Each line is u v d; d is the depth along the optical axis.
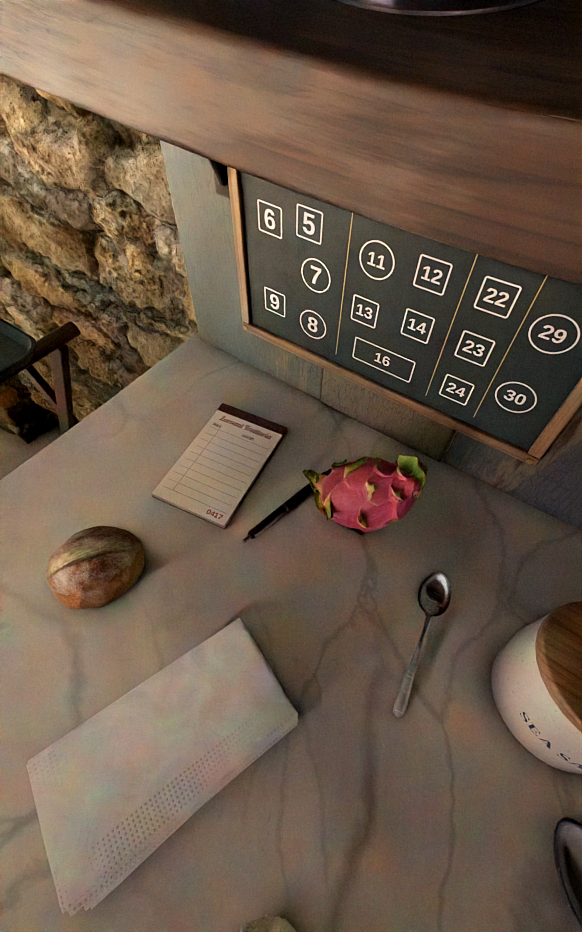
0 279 1.139
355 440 0.571
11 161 0.772
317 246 0.438
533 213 0.108
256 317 0.554
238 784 0.369
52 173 0.700
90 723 0.350
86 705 0.399
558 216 0.106
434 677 0.414
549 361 0.384
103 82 0.155
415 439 0.549
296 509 0.511
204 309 0.624
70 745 0.342
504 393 0.427
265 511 0.509
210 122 0.141
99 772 0.333
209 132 0.143
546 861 0.349
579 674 0.320
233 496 0.511
